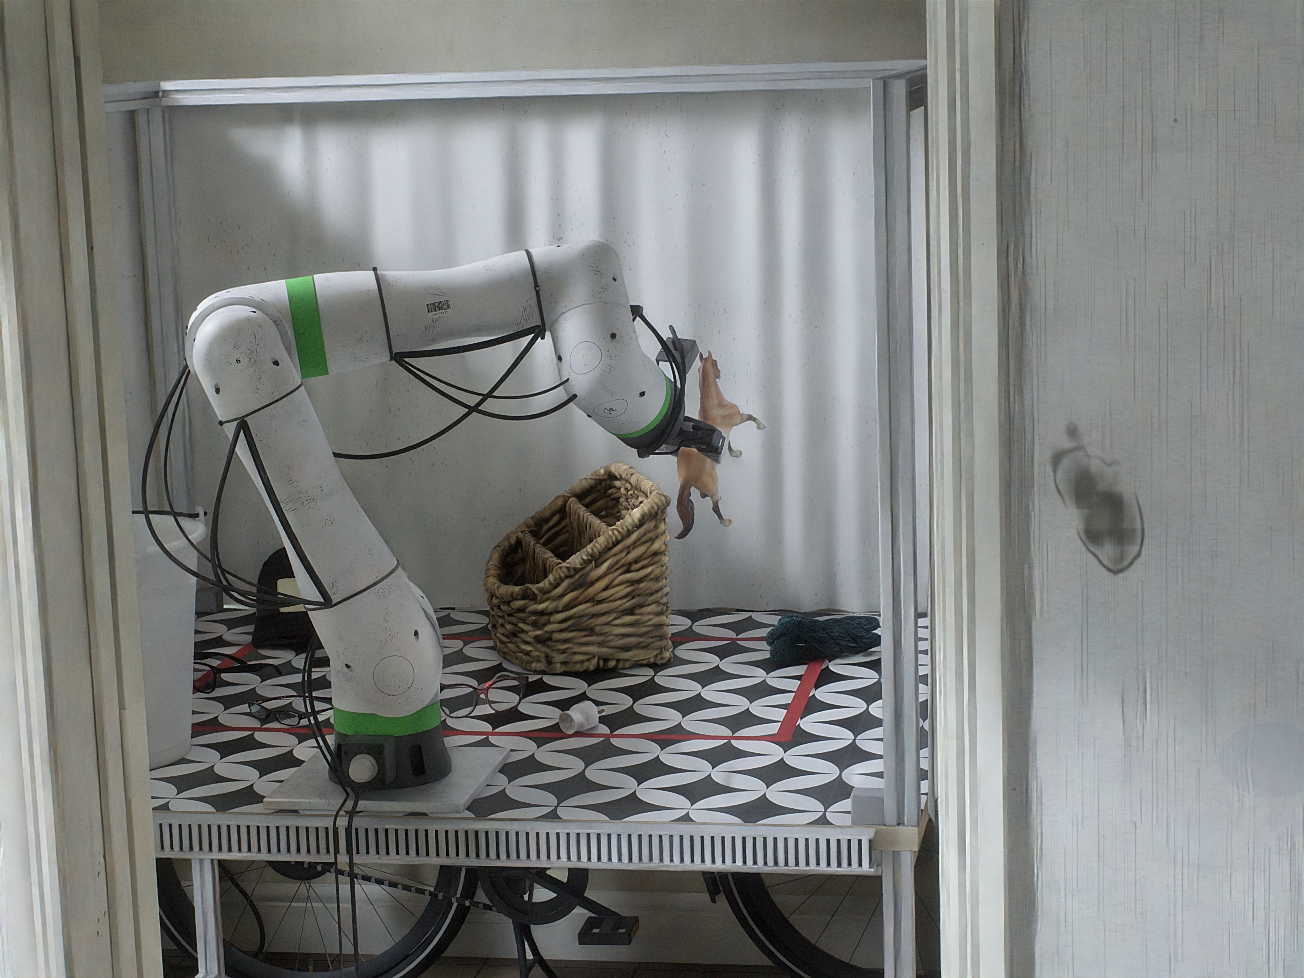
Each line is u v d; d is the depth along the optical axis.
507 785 3.415
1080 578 2.557
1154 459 2.526
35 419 2.707
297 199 4.381
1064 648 2.572
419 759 3.392
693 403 4.329
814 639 3.984
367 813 3.314
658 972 5.146
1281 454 2.506
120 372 2.910
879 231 3.071
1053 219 2.502
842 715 3.700
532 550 4.160
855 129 4.201
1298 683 2.541
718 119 4.248
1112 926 2.612
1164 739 2.571
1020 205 2.505
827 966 4.815
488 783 3.427
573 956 5.229
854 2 4.836
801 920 5.139
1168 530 2.536
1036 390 2.533
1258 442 2.507
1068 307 2.514
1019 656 2.580
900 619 3.155
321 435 3.155
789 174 4.236
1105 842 2.599
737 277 4.288
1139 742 2.576
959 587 2.565
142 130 4.352
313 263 4.397
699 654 4.079
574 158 4.295
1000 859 2.597
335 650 3.180
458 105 4.314
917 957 5.113
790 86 4.156
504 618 4.056
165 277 4.389
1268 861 2.575
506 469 4.393
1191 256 2.487
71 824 2.797
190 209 4.427
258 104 4.371
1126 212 2.490
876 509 4.304
